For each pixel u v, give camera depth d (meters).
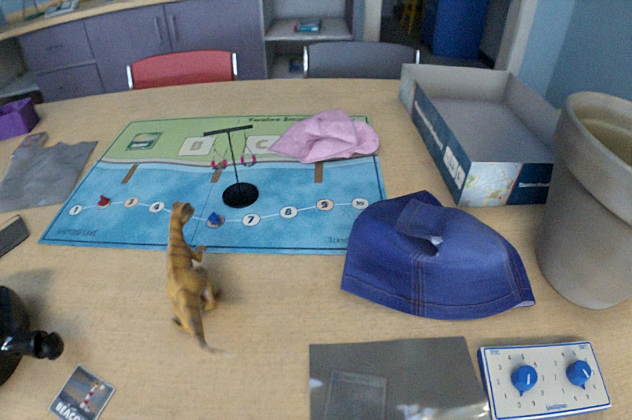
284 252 0.435
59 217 0.476
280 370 0.324
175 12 1.474
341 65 1.049
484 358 0.313
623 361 0.305
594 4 1.654
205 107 0.747
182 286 0.301
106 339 0.335
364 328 0.360
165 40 1.568
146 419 0.276
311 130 0.601
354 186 0.533
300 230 0.463
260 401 0.299
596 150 0.252
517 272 0.388
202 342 0.253
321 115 0.684
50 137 0.680
